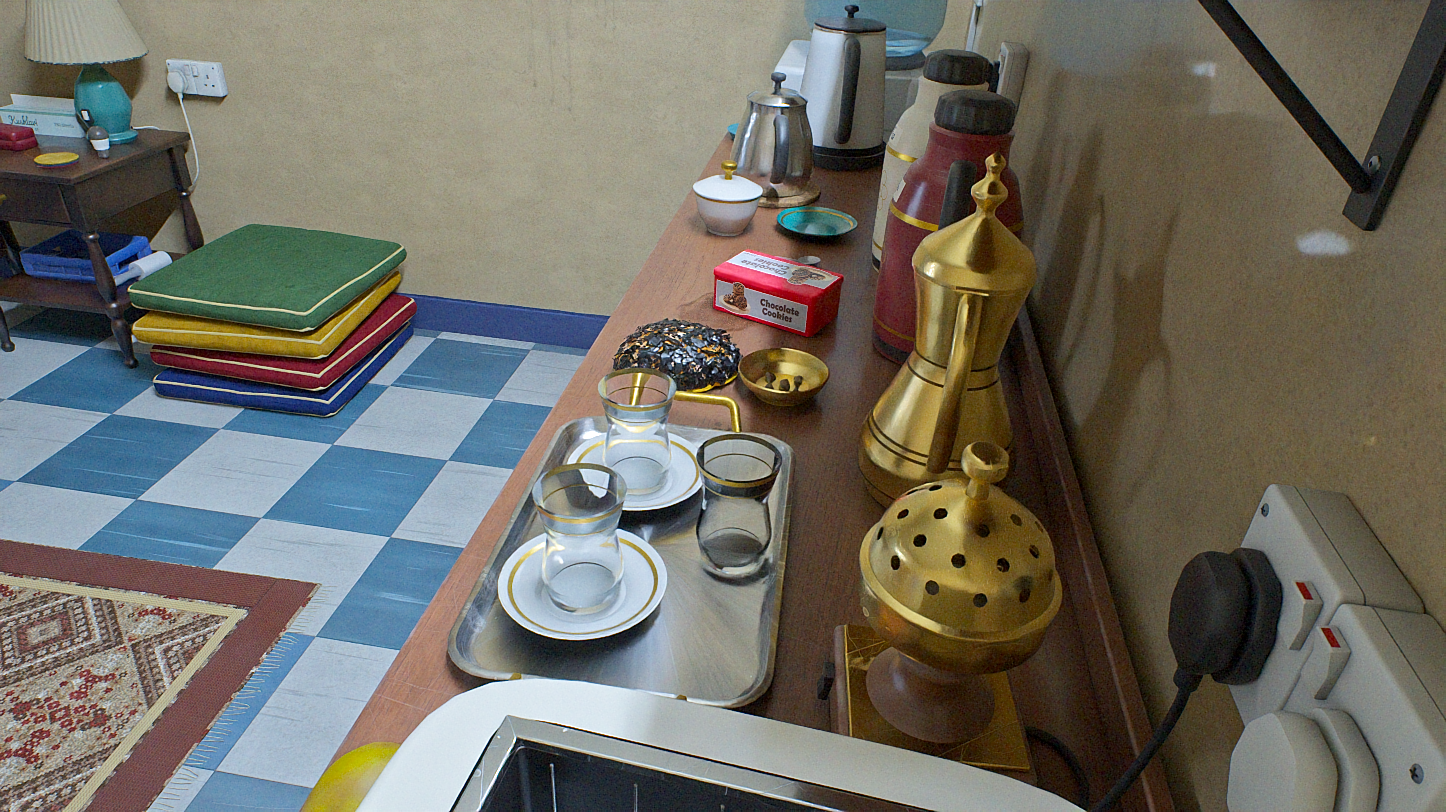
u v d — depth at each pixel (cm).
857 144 151.5
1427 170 35.1
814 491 74.3
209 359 231.6
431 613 60.3
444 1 231.1
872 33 144.5
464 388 251.9
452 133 248.6
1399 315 35.7
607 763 29.3
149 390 242.3
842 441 81.0
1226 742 45.3
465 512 205.6
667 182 246.1
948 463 64.8
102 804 139.6
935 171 85.1
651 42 228.3
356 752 44.1
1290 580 35.6
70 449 217.9
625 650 58.1
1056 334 90.6
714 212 120.0
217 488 208.2
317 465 217.8
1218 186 55.1
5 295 245.1
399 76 242.8
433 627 59.3
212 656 165.8
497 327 276.4
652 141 241.1
